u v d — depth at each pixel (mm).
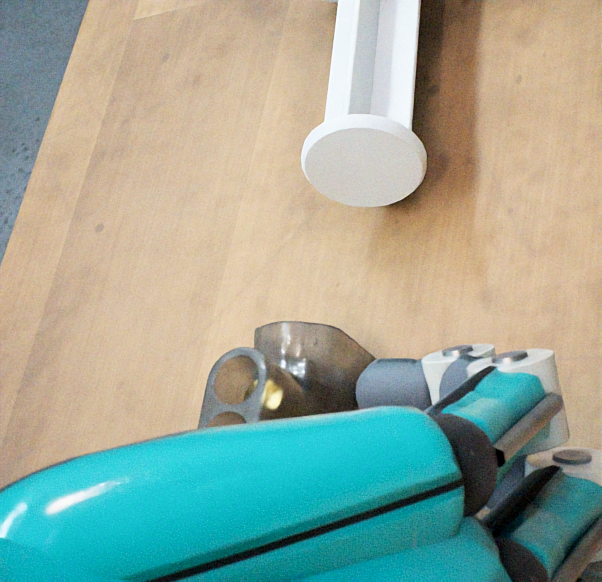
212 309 311
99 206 344
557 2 315
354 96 294
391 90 300
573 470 173
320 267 304
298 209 316
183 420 298
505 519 157
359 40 302
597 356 264
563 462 176
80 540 126
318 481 135
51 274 338
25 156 1919
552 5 315
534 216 287
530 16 317
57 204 351
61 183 354
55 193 353
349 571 136
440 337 281
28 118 1960
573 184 287
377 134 285
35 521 126
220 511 130
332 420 141
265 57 347
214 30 360
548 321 273
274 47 347
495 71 312
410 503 138
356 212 308
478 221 293
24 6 2104
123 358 314
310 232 310
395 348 285
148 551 127
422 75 321
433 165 306
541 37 312
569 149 292
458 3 328
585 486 171
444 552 141
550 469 172
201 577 129
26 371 325
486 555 144
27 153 1921
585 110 296
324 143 288
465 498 144
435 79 319
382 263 297
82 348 321
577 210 283
